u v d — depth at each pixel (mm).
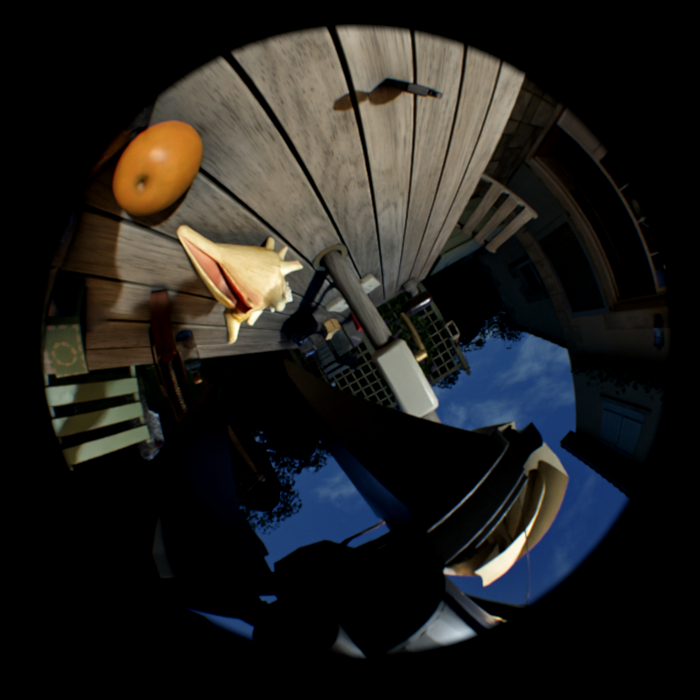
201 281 189
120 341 115
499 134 100
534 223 1339
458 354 2059
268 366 4400
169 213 78
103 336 77
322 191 179
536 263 1772
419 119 95
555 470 143
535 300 3556
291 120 68
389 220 315
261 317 412
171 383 115
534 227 1384
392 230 359
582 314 1170
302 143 100
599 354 963
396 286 912
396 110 80
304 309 531
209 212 114
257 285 167
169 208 73
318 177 154
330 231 269
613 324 608
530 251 1764
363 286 571
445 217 396
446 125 103
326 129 92
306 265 327
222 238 156
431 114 85
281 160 109
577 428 1530
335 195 196
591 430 1078
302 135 90
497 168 967
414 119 97
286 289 219
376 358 308
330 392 51
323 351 2235
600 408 914
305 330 532
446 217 401
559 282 1435
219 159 70
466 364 2041
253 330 444
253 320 201
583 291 1026
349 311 855
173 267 133
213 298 243
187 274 159
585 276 900
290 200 168
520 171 927
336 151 126
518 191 1217
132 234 56
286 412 6138
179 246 119
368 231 323
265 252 170
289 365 72
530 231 1499
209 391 57
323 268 371
